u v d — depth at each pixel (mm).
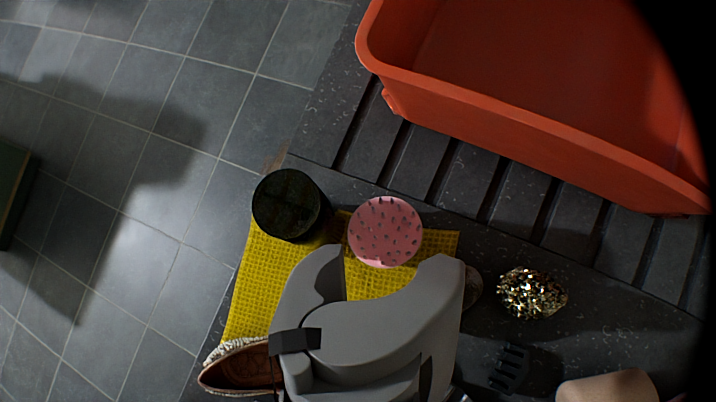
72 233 1802
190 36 1701
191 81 1669
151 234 1651
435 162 431
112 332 1666
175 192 1633
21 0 2210
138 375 1601
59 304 1786
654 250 353
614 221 365
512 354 368
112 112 1801
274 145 1508
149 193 1676
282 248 478
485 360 394
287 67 1526
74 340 1734
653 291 345
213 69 1639
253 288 484
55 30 2033
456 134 405
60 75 1964
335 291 238
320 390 155
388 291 432
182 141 1649
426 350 167
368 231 406
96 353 1685
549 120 264
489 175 411
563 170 349
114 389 1635
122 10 1868
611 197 351
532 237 396
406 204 397
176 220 1617
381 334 160
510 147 362
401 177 442
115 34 1861
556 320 375
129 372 1617
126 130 1759
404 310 172
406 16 365
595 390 306
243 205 1524
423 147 437
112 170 1760
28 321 1848
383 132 454
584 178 340
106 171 1771
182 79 1686
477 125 345
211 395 489
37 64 2047
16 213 1922
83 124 1857
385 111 455
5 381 1872
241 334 483
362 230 408
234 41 1621
